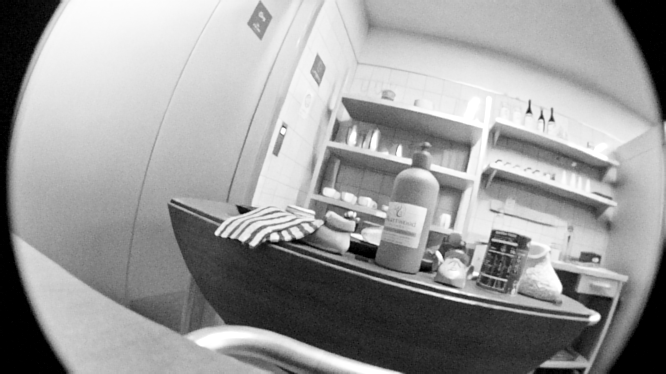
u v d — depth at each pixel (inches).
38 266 3.06
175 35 30.71
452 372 14.58
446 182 78.86
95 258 26.18
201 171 44.35
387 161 74.96
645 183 49.77
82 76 19.93
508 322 14.37
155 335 3.56
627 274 49.99
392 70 94.55
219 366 3.53
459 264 18.54
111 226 28.56
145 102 30.02
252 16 44.06
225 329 6.39
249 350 6.35
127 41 24.04
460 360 14.63
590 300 66.38
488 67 87.29
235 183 53.10
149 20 25.72
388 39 96.81
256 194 57.33
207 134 43.52
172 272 41.45
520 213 77.55
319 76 70.60
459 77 89.13
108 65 22.82
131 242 32.36
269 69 54.85
